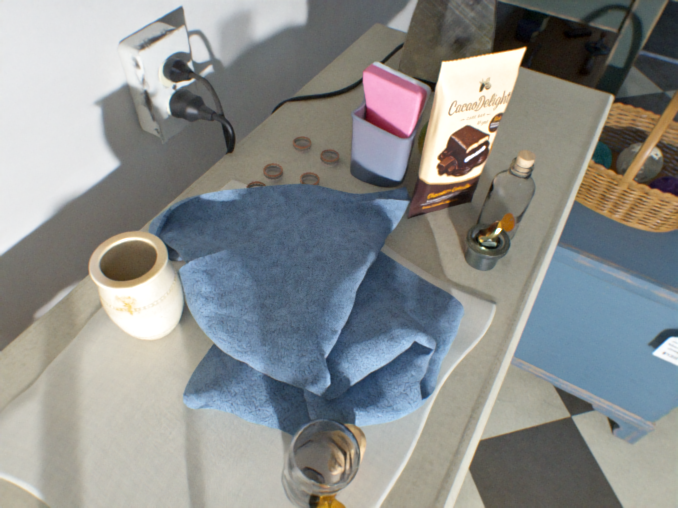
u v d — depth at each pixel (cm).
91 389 40.1
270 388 38.9
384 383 38.9
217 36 64.9
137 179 63.1
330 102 66.0
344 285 40.7
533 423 126.0
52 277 57.7
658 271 91.1
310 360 35.9
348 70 71.1
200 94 66.8
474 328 44.7
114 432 38.0
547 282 103.1
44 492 35.2
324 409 37.0
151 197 66.9
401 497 35.8
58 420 38.4
